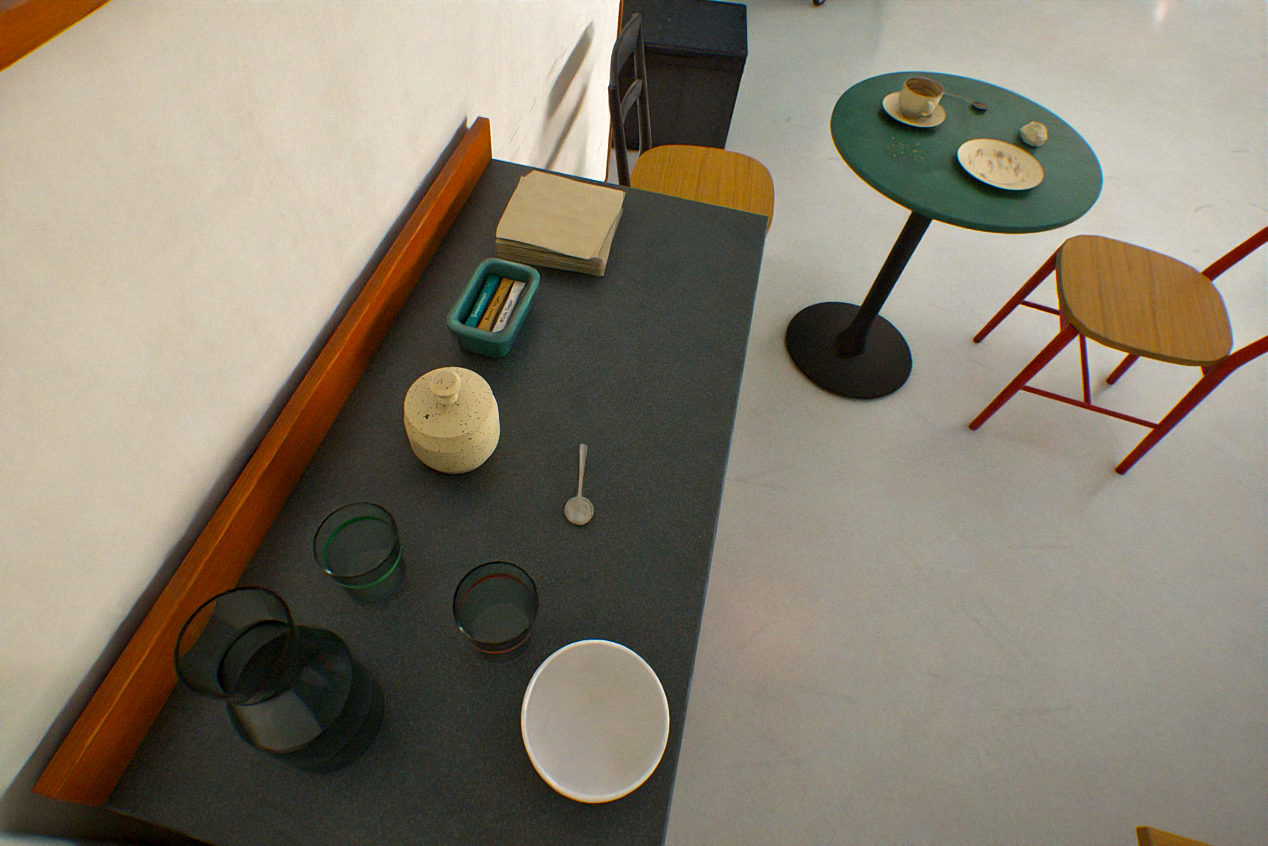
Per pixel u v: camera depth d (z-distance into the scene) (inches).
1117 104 122.57
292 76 24.37
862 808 54.68
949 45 132.22
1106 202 104.87
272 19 22.67
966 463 74.90
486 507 28.72
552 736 23.06
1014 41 134.76
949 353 84.42
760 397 78.68
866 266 93.05
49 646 19.85
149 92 18.66
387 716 23.78
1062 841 54.12
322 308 30.12
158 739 22.96
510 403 31.96
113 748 21.52
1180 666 62.94
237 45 21.42
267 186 24.47
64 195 16.95
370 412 31.21
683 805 54.10
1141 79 128.55
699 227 40.23
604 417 31.79
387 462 29.73
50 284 17.16
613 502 29.20
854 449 75.15
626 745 23.06
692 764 55.86
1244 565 69.45
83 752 20.29
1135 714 60.18
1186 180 109.61
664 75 95.62
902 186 55.61
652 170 73.51
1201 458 77.11
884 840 53.47
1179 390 82.97
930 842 53.56
